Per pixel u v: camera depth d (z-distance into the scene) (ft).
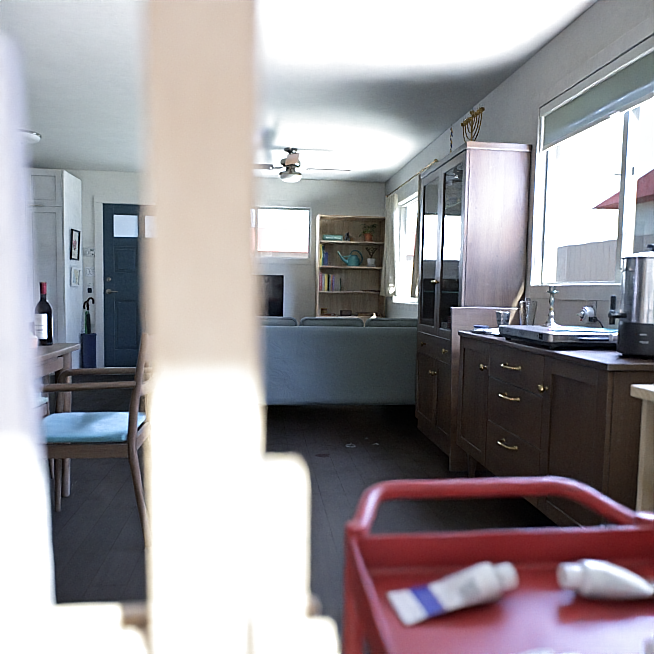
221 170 0.742
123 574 6.699
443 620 1.693
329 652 1.010
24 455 0.962
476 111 11.527
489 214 10.809
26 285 0.949
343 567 6.969
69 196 21.210
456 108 14.147
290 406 16.431
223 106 0.730
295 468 0.856
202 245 0.755
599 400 6.139
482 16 9.403
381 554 1.964
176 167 0.735
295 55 11.118
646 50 7.640
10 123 0.883
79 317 22.524
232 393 0.791
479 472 10.742
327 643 1.011
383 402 14.528
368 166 20.973
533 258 10.793
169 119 0.725
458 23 9.664
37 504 1.006
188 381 0.782
